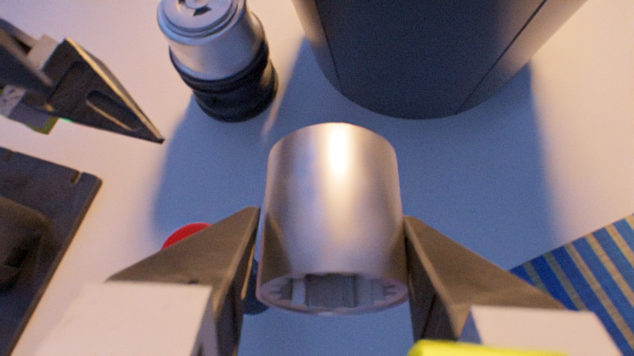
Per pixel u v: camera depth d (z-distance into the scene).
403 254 0.126
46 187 0.409
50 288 0.382
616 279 0.347
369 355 0.342
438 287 0.096
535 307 0.089
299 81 0.441
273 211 0.130
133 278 0.090
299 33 0.464
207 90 0.383
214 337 0.081
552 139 0.397
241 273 0.107
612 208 0.369
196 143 0.424
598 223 0.366
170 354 0.063
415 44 0.278
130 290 0.073
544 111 0.408
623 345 0.330
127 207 0.405
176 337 0.066
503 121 0.407
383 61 0.312
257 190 0.401
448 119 0.412
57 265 0.387
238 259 0.103
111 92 0.179
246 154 0.416
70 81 0.180
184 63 0.361
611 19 0.439
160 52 0.469
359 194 0.124
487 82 0.347
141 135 0.178
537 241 0.364
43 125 0.213
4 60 0.097
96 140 0.434
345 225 0.118
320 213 0.120
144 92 0.451
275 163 0.140
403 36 0.272
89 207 0.406
